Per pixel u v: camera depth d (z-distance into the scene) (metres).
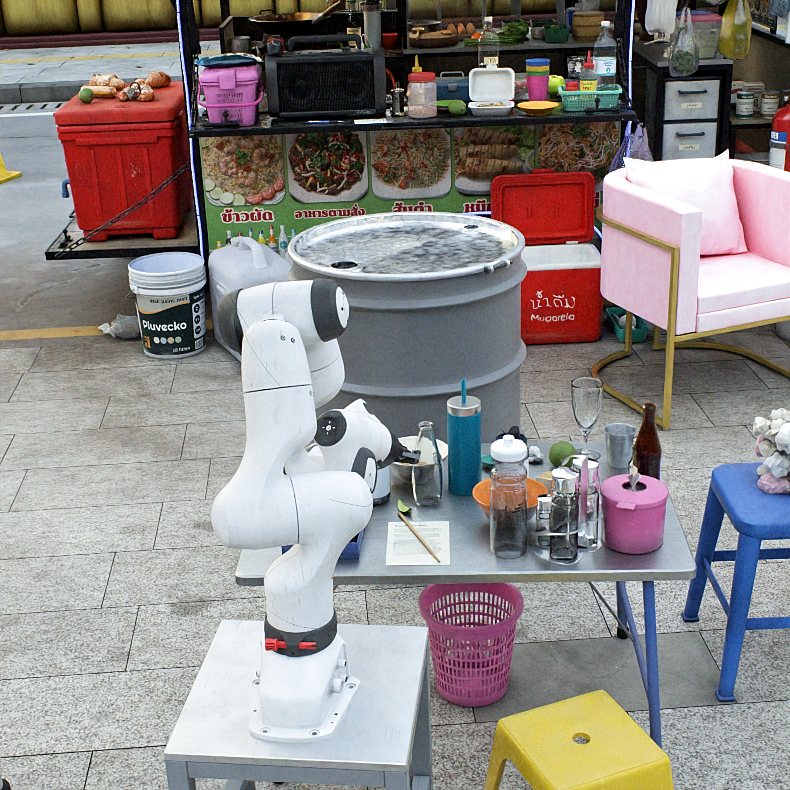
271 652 2.063
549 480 2.748
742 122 5.517
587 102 4.846
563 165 5.166
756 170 4.503
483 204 5.220
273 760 1.977
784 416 2.898
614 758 2.273
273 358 1.973
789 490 2.870
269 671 2.045
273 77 4.790
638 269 4.298
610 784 2.228
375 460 2.350
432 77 4.792
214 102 4.769
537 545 2.543
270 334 1.980
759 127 5.527
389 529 2.626
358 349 3.209
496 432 3.372
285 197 5.191
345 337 3.215
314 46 6.240
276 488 1.968
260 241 5.259
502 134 5.112
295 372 1.983
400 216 3.658
